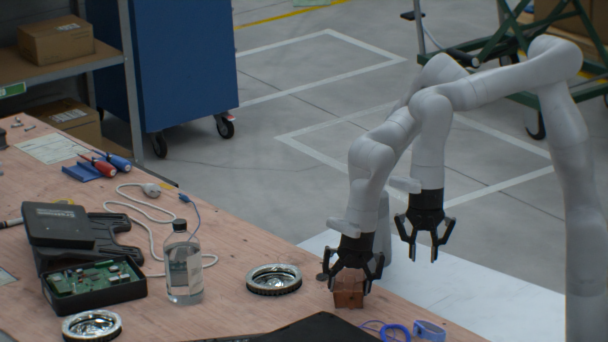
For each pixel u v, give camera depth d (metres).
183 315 3.750
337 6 8.631
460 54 7.242
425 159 3.461
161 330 3.690
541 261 5.730
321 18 8.455
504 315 3.965
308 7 8.644
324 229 6.075
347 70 7.691
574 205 3.724
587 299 3.731
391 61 7.766
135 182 4.487
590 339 3.771
